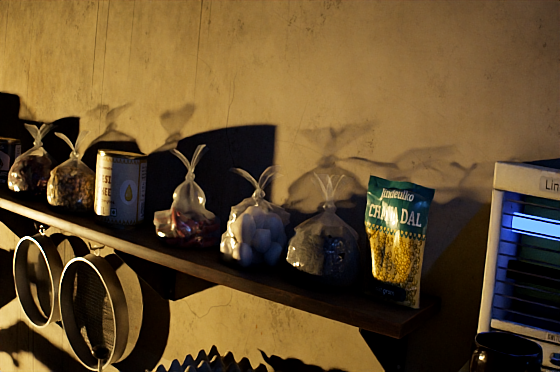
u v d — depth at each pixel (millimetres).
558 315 1127
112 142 1772
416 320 1132
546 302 1140
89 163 1828
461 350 1243
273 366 1490
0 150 1843
